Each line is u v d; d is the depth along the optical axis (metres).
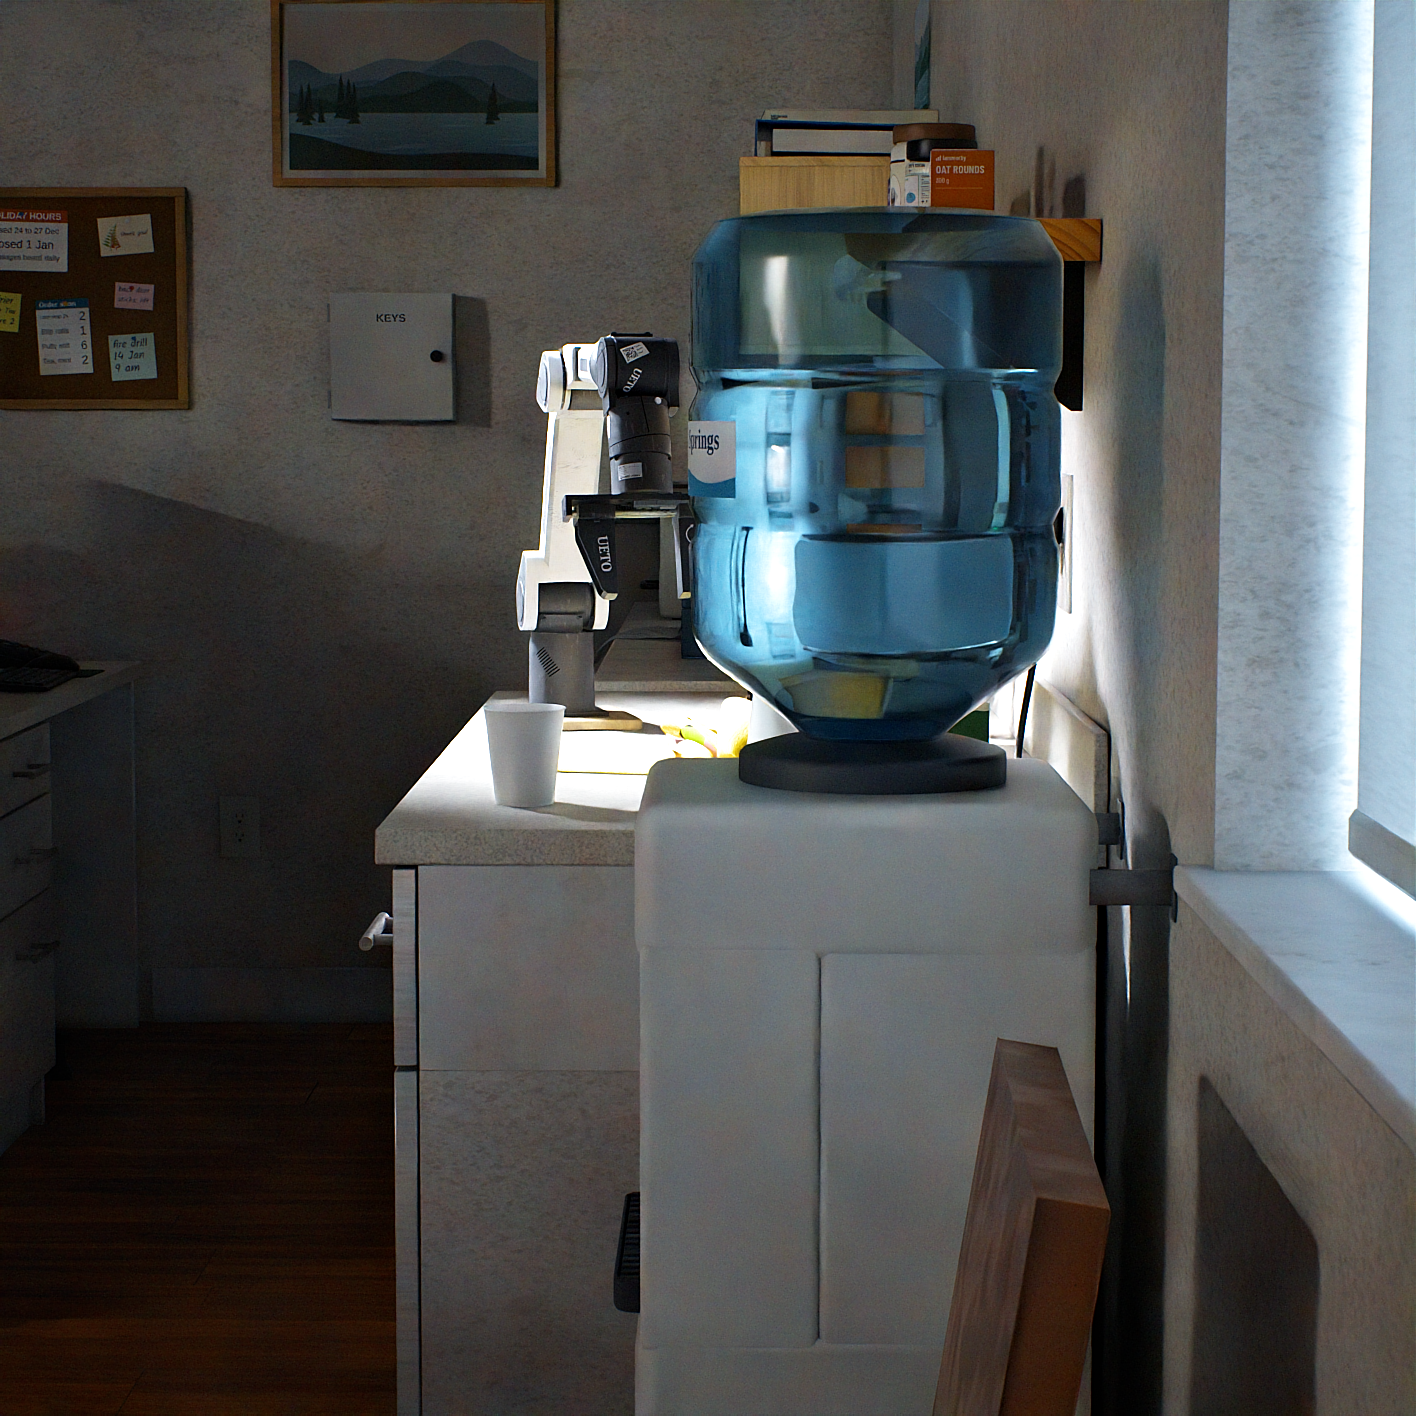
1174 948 2.147
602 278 6.156
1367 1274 1.488
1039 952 2.143
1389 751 1.847
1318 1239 1.613
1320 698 1.957
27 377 6.180
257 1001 6.286
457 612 6.221
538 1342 2.566
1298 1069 1.672
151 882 6.280
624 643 4.536
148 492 6.207
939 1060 2.151
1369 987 1.569
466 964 2.537
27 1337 4.157
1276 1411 1.737
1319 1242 1.610
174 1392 3.925
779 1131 2.156
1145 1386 2.294
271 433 6.193
